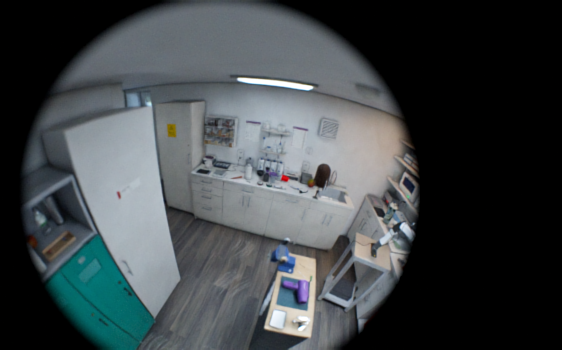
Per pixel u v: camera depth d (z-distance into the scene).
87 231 0.794
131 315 1.151
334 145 2.159
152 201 1.279
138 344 1.259
